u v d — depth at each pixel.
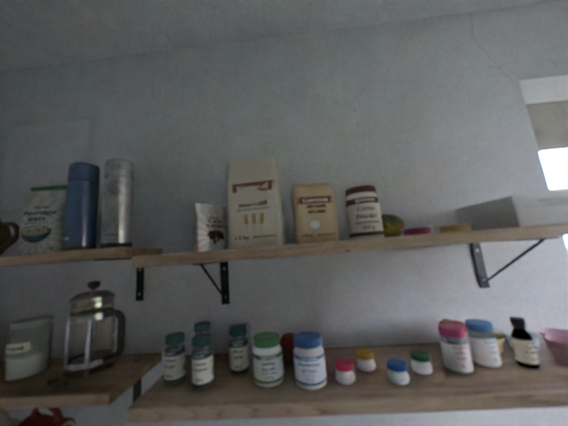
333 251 0.473
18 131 0.857
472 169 0.719
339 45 0.825
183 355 0.540
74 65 0.890
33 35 0.779
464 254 0.679
